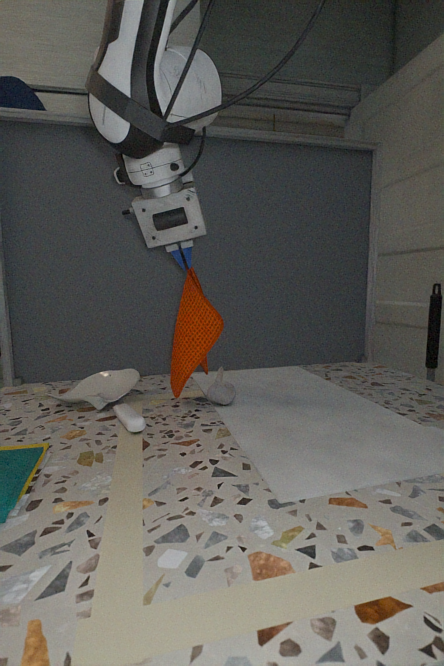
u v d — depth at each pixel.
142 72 0.332
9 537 0.327
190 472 0.440
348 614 0.246
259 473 0.432
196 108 0.412
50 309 0.853
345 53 1.909
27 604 0.257
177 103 0.385
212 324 0.606
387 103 1.663
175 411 0.657
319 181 0.967
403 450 0.482
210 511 0.363
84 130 0.820
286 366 1.013
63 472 0.443
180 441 0.529
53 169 0.816
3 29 0.984
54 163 0.815
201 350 0.626
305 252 0.984
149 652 0.222
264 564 0.292
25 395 0.765
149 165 0.500
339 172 0.977
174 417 0.627
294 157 0.942
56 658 0.218
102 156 0.836
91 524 0.344
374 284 1.025
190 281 0.636
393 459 0.457
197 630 0.236
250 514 0.357
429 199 1.457
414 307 1.554
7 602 0.258
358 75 1.939
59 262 0.845
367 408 0.648
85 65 1.038
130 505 0.374
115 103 0.351
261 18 1.798
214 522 0.346
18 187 0.805
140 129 0.364
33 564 0.294
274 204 0.946
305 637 0.230
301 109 1.938
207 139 0.886
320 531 0.331
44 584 0.274
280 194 0.947
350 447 0.493
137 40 0.314
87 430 0.573
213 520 0.349
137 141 0.379
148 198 0.544
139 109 0.351
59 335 0.866
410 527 0.334
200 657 0.218
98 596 0.263
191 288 0.635
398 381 0.842
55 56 1.019
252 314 0.972
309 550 0.307
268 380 0.849
